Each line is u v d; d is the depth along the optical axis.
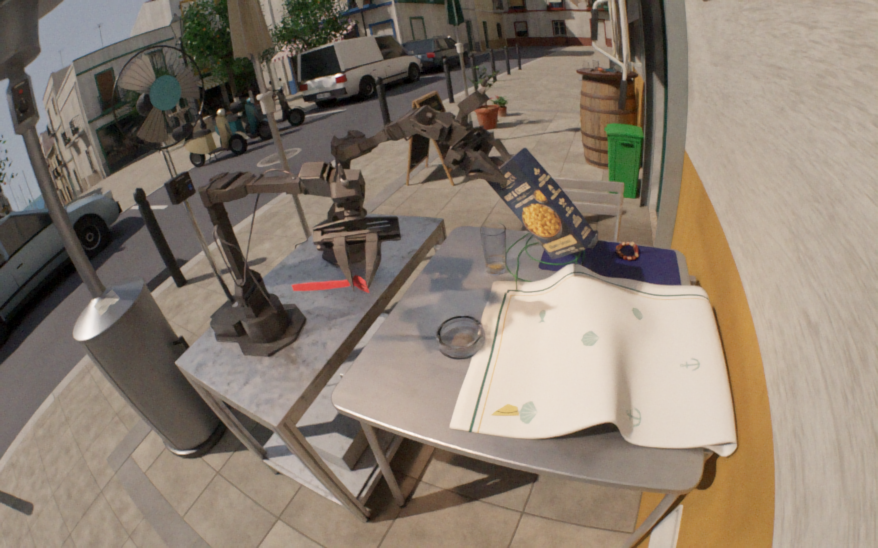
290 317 1.002
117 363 1.028
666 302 0.726
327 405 1.274
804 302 0.326
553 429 0.546
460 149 0.695
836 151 0.232
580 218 0.651
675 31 0.980
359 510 1.061
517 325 0.766
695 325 0.639
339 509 1.157
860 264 0.195
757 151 0.510
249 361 0.888
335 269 1.186
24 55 0.490
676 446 0.473
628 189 2.666
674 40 1.004
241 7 1.349
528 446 0.551
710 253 0.856
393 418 0.640
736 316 0.601
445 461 1.285
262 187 0.699
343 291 1.080
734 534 0.320
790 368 0.335
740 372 0.523
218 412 1.030
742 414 0.463
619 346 0.612
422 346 0.779
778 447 0.305
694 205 1.082
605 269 0.882
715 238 0.816
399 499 1.107
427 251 1.271
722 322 0.686
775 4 0.286
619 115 2.848
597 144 3.114
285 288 1.143
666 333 0.659
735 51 0.538
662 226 1.477
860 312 0.188
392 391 0.692
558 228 0.660
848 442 0.157
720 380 0.519
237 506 1.164
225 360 0.901
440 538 1.032
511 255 0.998
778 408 0.341
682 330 0.646
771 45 0.354
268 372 0.849
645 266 0.862
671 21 0.963
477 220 2.743
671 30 0.986
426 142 3.609
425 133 0.697
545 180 0.637
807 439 0.240
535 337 0.735
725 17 0.541
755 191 0.535
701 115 0.939
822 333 0.266
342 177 0.539
